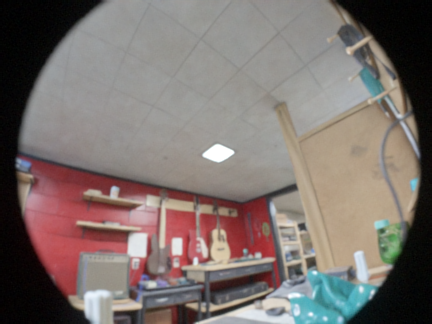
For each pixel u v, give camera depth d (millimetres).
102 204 2033
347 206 840
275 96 1286
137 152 1818
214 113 1404
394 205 677
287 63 1048
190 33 864
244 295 2228
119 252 1943
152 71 1041
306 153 1095
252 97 1284
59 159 1807
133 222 2195
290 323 288
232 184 2803
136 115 1357
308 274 353
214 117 1444
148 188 2519
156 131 1548
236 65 1051
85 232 1793
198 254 2470
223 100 1293
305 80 1165
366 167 814
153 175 2325
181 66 1032
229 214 3324
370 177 790
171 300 1650
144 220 2299
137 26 800
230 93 1240
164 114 1374
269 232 3087
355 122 904
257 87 1207
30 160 1642
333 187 919
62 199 1759
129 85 1111
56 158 1783
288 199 3812
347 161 895
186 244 2552
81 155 1778
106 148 1710
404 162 679
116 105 1247
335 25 821
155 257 2082
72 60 890
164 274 2056
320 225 912
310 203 988
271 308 383
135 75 1051
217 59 1008
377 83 600
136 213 2266
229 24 835
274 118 1500
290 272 2950
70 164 1922
